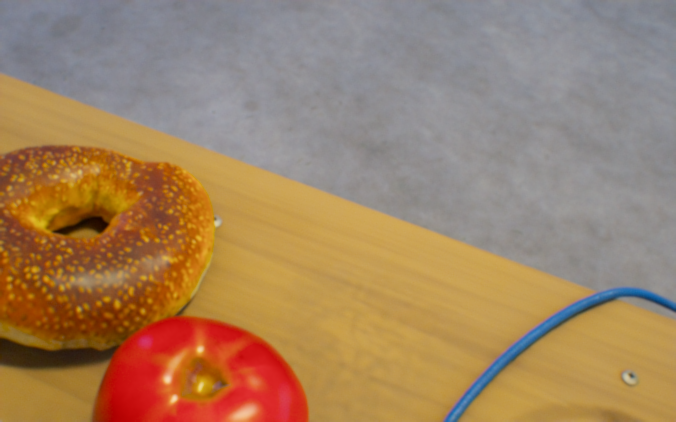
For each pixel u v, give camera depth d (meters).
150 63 1.778
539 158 1.782
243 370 0.264
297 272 0.365
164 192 0.350
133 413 0.254
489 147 1.779
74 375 0.316
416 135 1.766
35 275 0.306
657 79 2.043
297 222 0.384
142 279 0.318
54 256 0.313
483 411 0.335
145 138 0.403
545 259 1.595
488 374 0.341
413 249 0.385
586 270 1.593
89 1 1.882
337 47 1.919
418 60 1.937
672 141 1.893
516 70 1.973
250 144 1.668
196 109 1.709
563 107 1.910
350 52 1.915
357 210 0.395
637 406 0.348
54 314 0.304
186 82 1.758
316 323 0.349
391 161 1.702
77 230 0.361
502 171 1.736
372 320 0.355
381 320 0.356
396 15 2.040
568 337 0.366
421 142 1.754
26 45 1.752
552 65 2.010
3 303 0.303
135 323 0.317
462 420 0.331
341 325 0.351
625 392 0.352
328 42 1.926
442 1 2.113
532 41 2.062
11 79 0.415
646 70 2.060
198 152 0.403
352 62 1.892
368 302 0.361
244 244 0.371
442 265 0.381
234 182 0.394
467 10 2.105
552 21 2.135
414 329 0.356
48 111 0.405
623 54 2.090
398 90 1.854
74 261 0.313
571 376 0.353
